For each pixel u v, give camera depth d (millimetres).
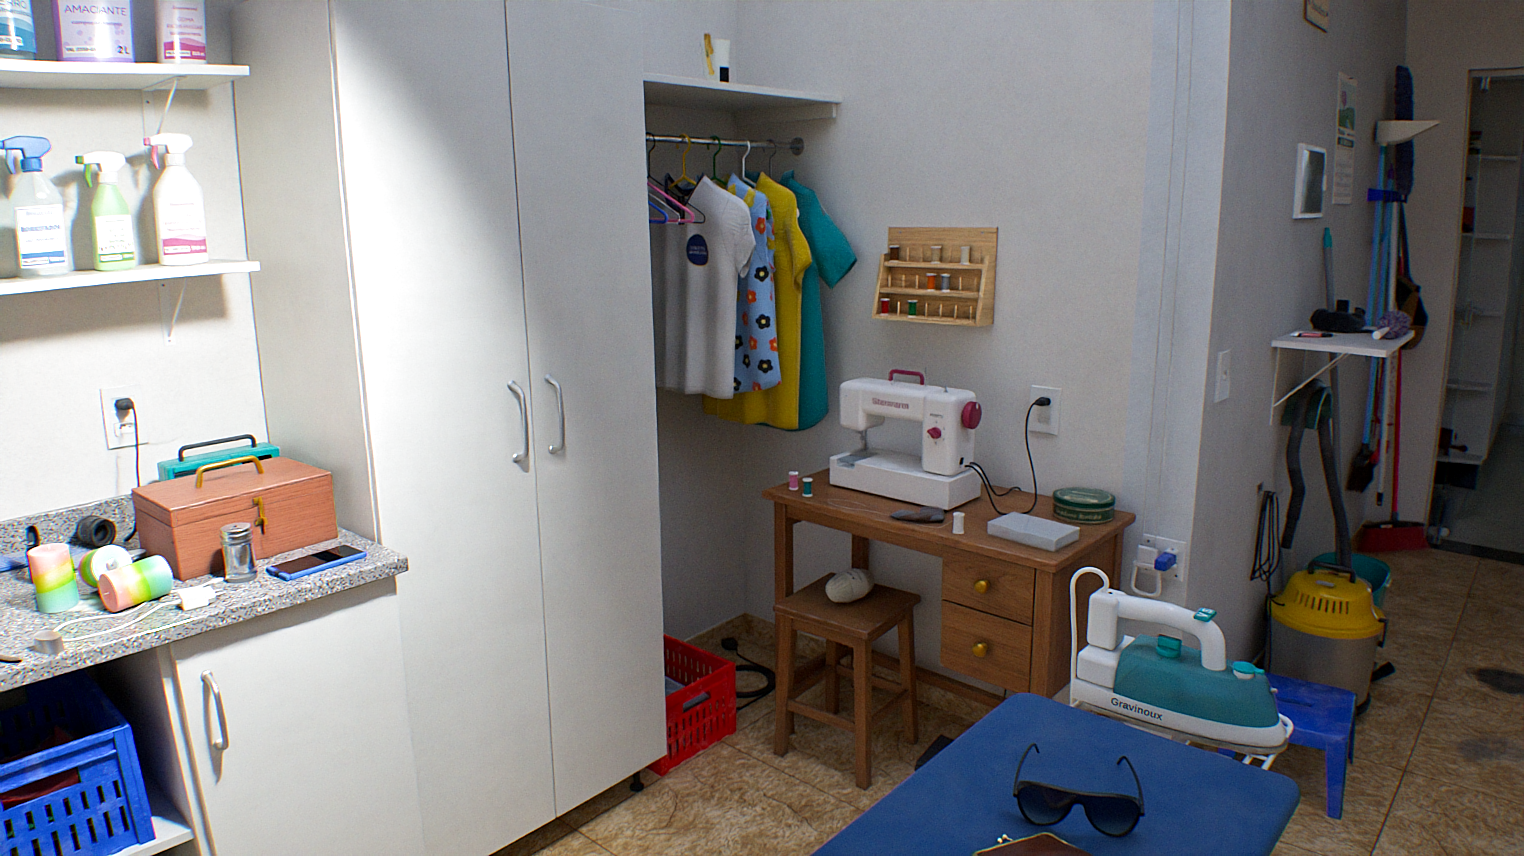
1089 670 1321
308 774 1738
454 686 2056
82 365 1866
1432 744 2691
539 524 2163
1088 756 1167
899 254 2815
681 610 3265
